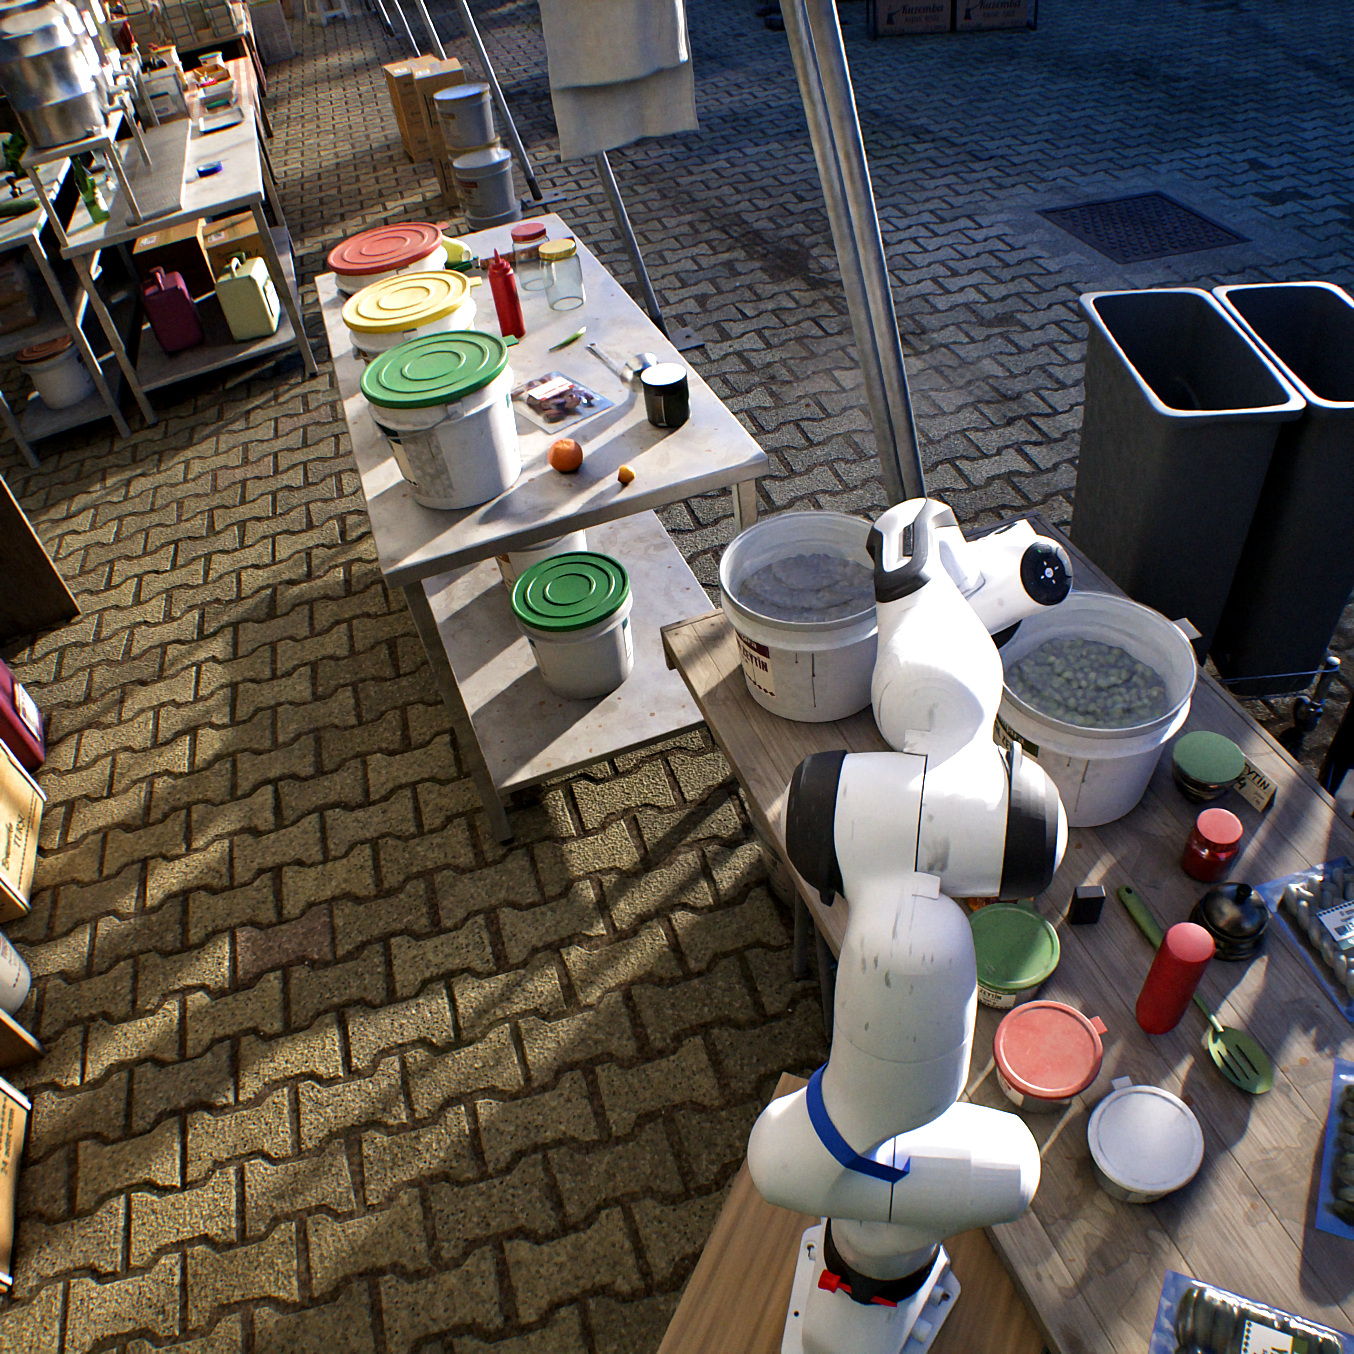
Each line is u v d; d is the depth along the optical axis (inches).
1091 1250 42.72
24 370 152.97
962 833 30.76
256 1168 74.38
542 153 234.97
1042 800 30.80
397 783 100.30
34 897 95.08
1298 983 49.98
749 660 64.99
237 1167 74.69
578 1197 70.94
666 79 66.26
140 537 137.22
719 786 95.74
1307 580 79.49
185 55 415.48
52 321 147.78
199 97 198.28
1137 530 77.78
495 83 191.90
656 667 96.89
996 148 207.93
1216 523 75.42
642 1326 64.42
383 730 105.44
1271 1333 38.27
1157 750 54.66
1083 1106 47.30
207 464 148.80
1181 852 56.35
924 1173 34.34
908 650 33.77
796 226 185.32
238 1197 73.01
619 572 92.07
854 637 60.83
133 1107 78.73
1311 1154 44.09
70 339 154.15
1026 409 134.06
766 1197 35.98
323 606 121.01
